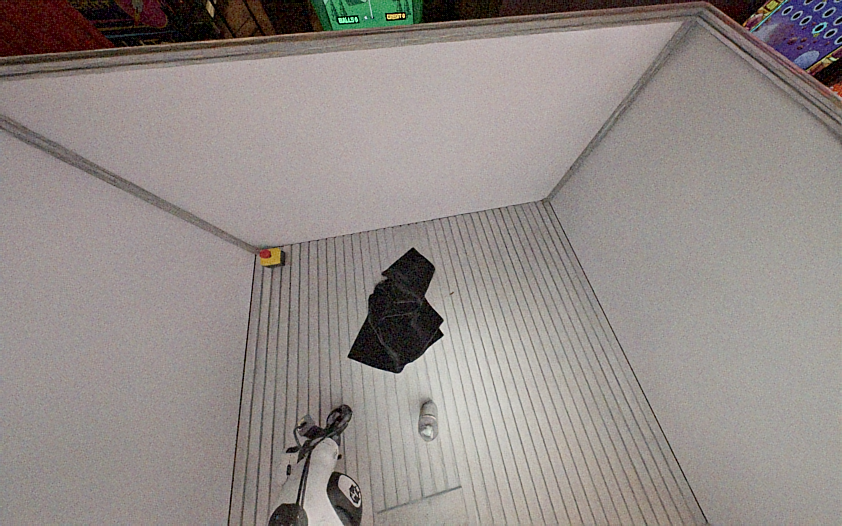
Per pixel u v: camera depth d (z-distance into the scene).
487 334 0.846
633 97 0.626
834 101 0.341
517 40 0.451
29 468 0.356
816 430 0.429
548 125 0.671
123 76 0.374
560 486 0.681
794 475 0.469
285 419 0.734
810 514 0.458
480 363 0.807
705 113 0.495
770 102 0.408
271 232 0.860
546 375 0.798
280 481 0.482
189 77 0.394
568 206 0.972
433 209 0.960
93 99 0.393
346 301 0.882
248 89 0.428
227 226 0.773
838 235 0.368
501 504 0.670
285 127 0.509
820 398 0.418
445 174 0.772
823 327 0.399
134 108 0.417
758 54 0.400
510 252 0.982
